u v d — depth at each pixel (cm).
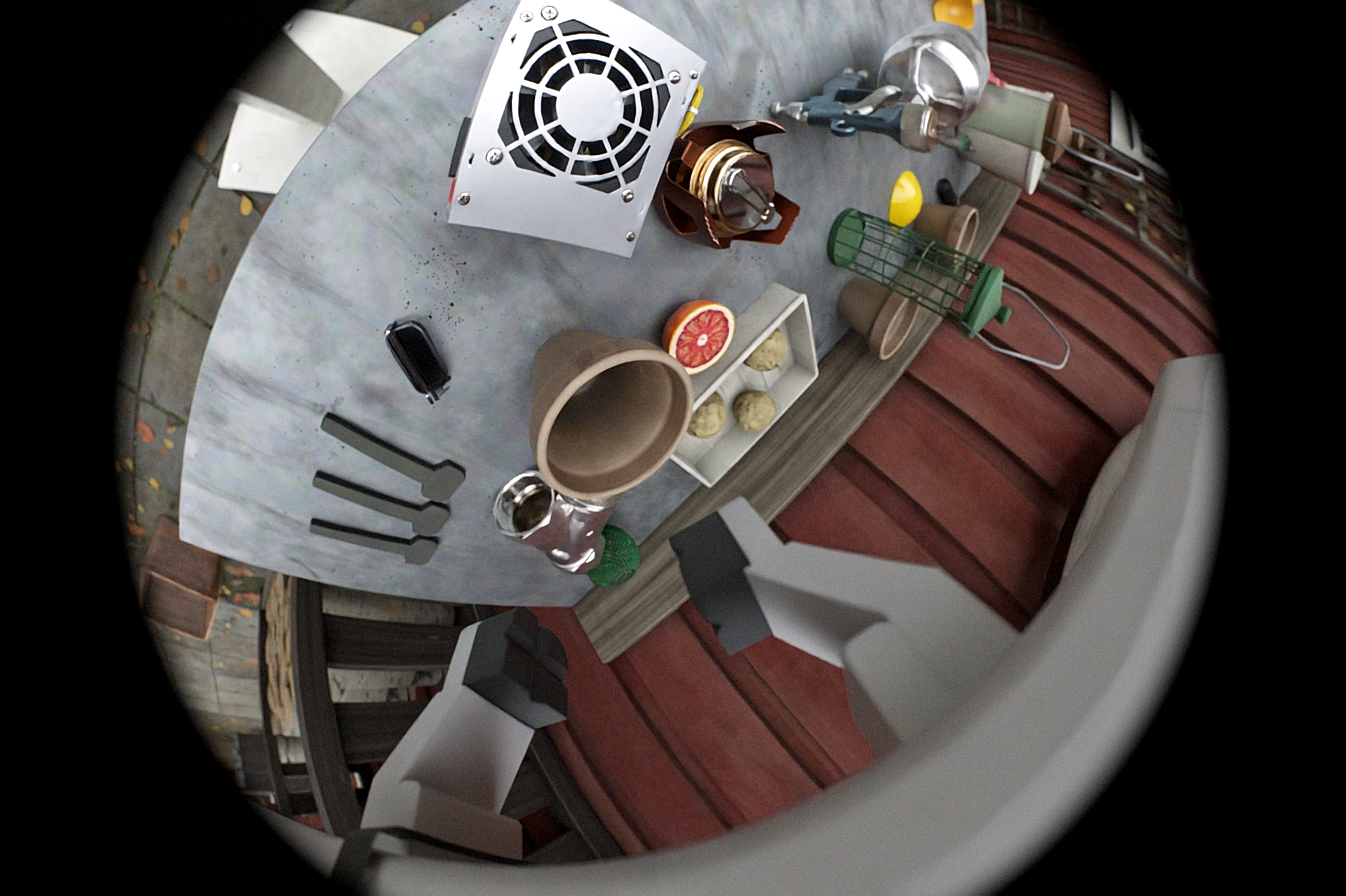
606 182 14.4
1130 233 25.5
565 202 13.9
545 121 11.4
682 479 50.3
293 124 27.6
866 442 47.9
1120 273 28.7
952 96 13.8
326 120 32.0
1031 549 30.2
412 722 32.6
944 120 16.3
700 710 42.3
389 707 31.5
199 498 10.3
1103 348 30.9
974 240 46.7
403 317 17.1
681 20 13.1
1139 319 26.0
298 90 17.0
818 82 20.7
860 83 18.5
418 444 22.7
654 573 52.0
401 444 21.7
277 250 9.5
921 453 43.2
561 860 27.2
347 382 16.6
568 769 44.9
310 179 8.8
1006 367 40.0
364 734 24.9
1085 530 22.7
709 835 31.6
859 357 50.5
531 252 19.9
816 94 21.6
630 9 11.4
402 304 16.6
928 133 13.5
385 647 39.1
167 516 35.2
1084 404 30.9
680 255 26.8
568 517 30.8
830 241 35.8
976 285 23.8
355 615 43.4
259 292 9.7
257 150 24.5
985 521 35.2
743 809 32.4
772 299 34.6
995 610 31.1
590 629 52.6
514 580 41.1
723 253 29.1
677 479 49.4
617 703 47.7
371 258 13.8
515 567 39.6
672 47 10.6
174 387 31.2
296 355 13.2
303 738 17.2
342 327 14.7
